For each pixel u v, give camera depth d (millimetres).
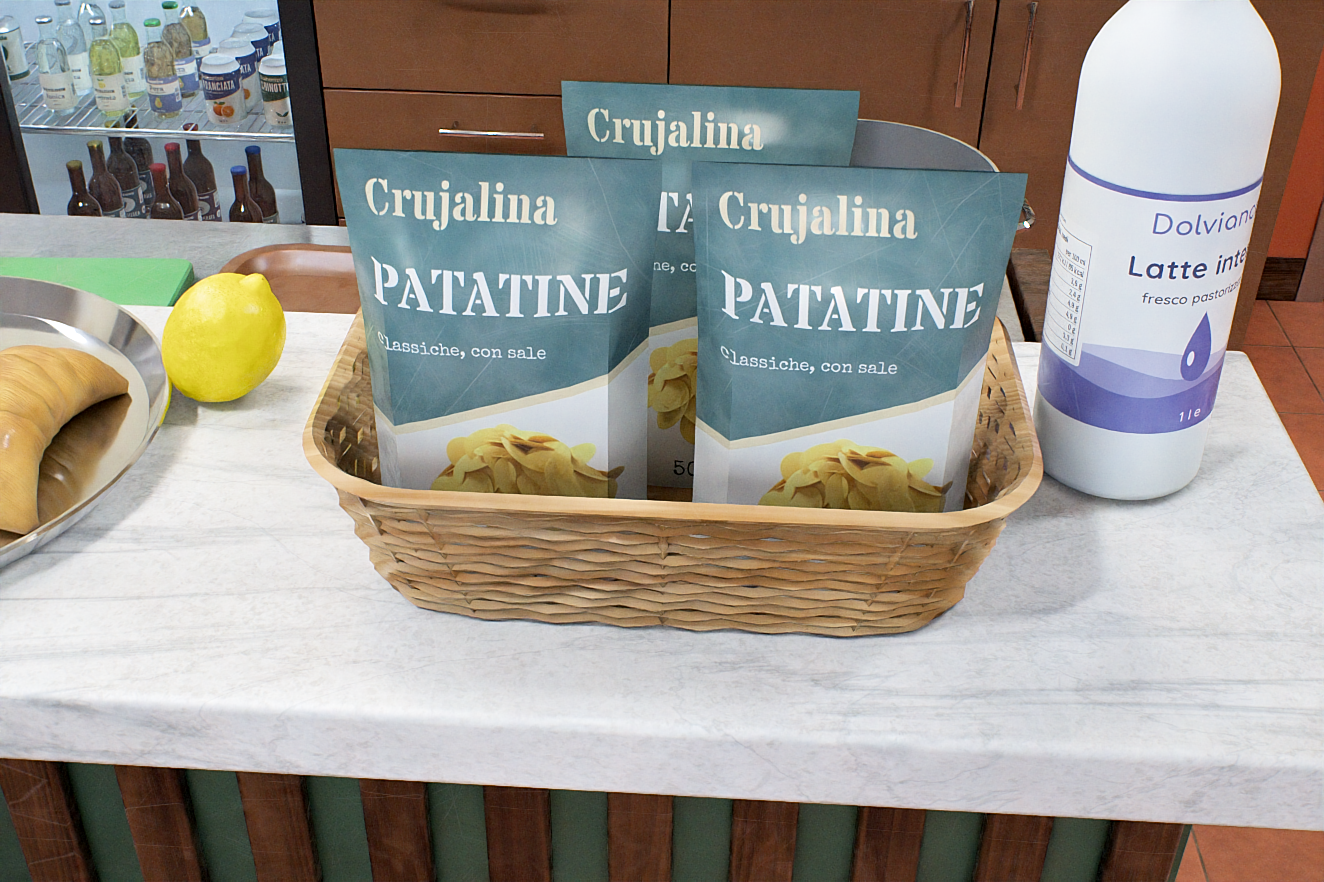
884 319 565
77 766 924
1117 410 681
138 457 702
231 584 655
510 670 612
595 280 571
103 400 771
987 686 607
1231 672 616
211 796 931
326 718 594
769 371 579
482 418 600
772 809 887
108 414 760
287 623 634
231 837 952
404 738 597
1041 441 723
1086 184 647
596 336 580
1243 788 584
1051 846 910
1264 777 580
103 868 976
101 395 757
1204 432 704
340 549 676
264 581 657
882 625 622
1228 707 599
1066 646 628
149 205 2999
